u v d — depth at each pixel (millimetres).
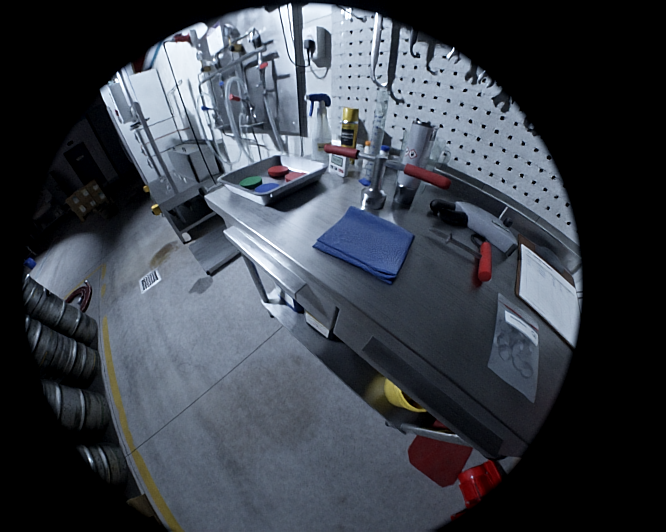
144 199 2809
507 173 286
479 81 184
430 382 222
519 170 257
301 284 345
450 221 358
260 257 394
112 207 2487
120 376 918
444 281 257
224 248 1517
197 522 455
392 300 244
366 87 401
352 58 349
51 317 720
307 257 302
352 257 282
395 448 679
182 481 586
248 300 1267
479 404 147
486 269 238
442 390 193
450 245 308
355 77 395
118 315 1229
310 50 383
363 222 335
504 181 317
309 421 806
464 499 392
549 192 219
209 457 685
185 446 707
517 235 332
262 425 799
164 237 1854
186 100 1197
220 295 1306
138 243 1858
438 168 451
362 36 277
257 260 389
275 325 1144
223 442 739
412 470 595
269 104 692
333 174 516
